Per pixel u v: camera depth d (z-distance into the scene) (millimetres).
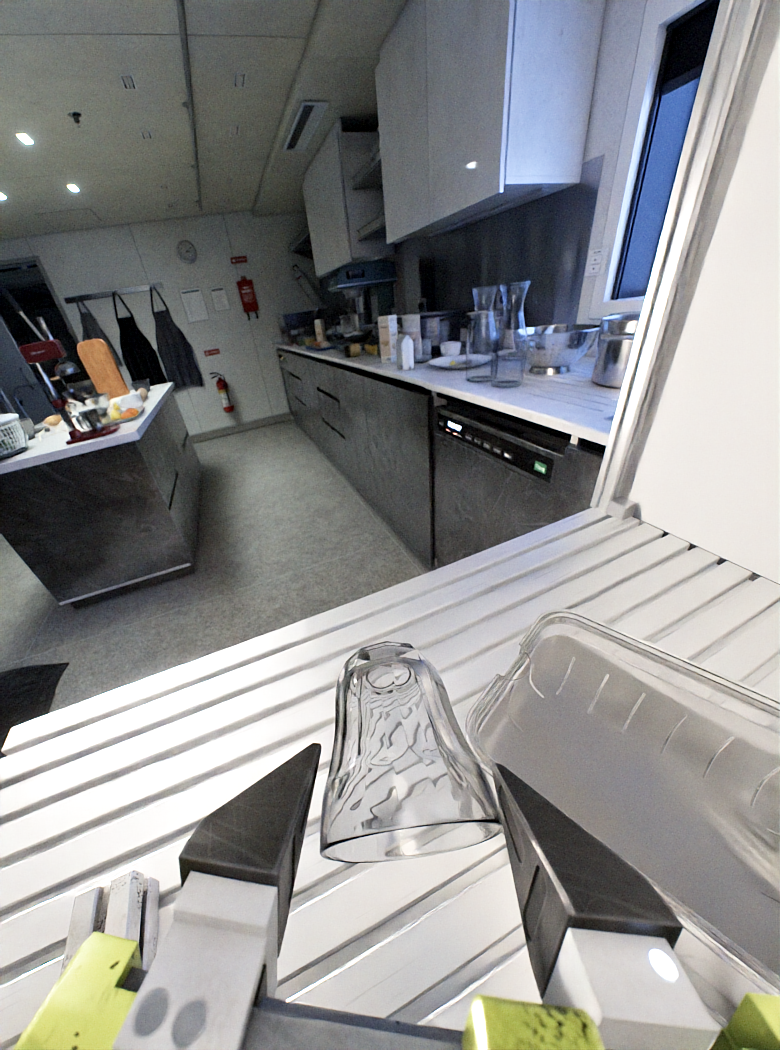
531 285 1398
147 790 304
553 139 1004
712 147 316
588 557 485
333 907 227
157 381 3751
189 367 3809
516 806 110
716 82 301
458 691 349
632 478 532
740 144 315
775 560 396
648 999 63
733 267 350
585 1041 54
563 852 91
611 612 402
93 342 2124
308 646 422
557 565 481
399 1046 61
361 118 1863
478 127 1021
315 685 376
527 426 872
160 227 3159
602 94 955
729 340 374
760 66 287
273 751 333
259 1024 62
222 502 2746
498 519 1085
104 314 3341
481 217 1471
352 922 220
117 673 1464
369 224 2133
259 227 3418
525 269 1399
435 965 199
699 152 325
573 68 926
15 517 1512
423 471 1434
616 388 882
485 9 874
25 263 2971
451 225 1555
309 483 2821
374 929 222
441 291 1952
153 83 1411
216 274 3498
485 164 1044
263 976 73
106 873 264
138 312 3431
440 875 234
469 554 1323
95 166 1990
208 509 2676
